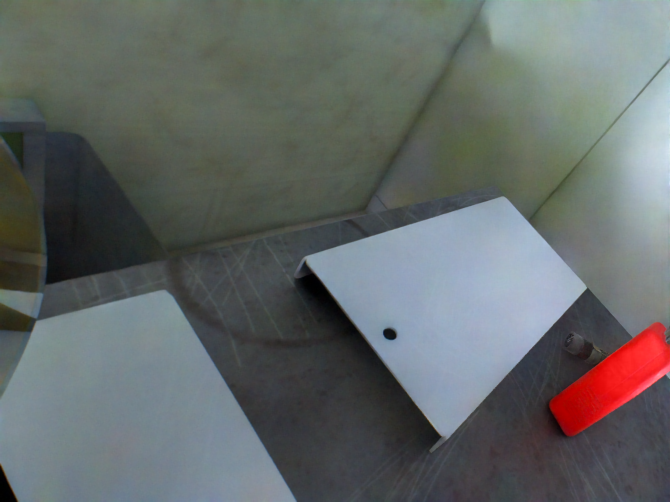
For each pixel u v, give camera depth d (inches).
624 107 37.69
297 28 29.68
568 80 39.54
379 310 8.21
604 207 40.71
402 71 40.89
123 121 26.40
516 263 12.46
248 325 7.10
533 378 10.59
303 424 6.62
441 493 7.25
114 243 23.66
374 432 7.23
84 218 24.87
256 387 6.56
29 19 19.88
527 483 8.45
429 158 49.52
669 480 11.24
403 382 7.49
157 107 27.16
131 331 5.53
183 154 30.97
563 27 38.63
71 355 5.03
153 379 5.34
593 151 39.96
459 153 47.28
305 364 7.26
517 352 9.90
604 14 36.68
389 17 34.70
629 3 35.53
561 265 14.12
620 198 39.76
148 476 4.75
